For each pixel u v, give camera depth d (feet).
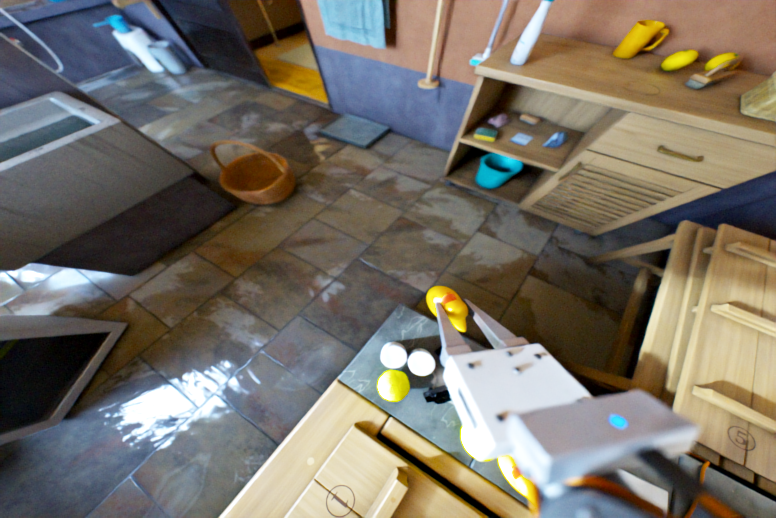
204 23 5.450
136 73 7.007
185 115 5.909
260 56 7.529
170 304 3.483
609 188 2.896
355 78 4.670
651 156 2.347
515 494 1.322
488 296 3.529
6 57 2.361
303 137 5.455
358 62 4.307
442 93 4.046
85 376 2.910
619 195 2.896
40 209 2.381
